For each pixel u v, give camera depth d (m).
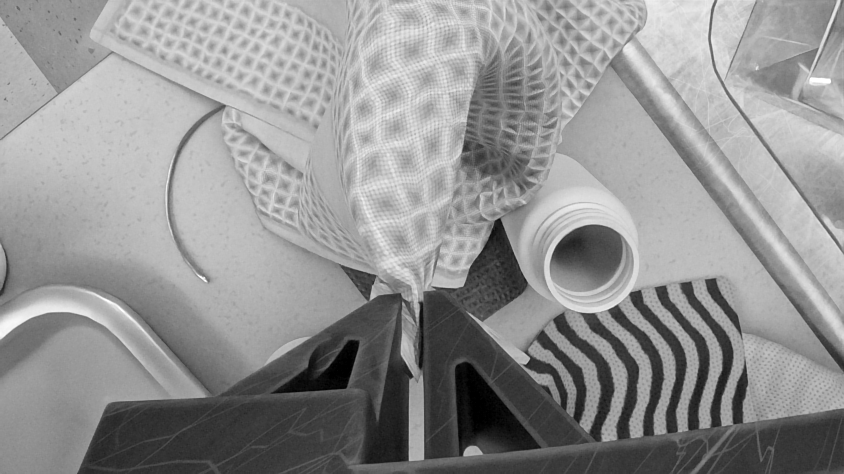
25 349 0.286
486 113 0.222
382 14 0.143
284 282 0.302
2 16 1.148
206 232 0.300
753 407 0.302
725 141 0.317
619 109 0.316
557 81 0.210
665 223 0.316
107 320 0.276
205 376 0.298
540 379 0.307
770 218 0.318
